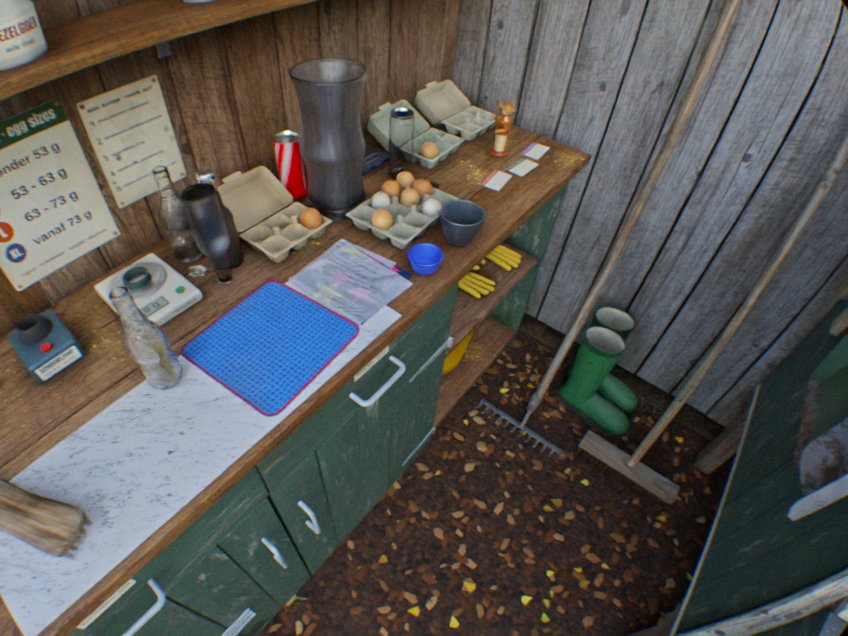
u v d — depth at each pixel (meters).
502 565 1.344
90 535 0.544
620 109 1.263
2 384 0.688
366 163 1.145
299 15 0.929
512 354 1.893
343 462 0.970
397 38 1.192
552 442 1.631
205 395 0.694
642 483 1.434
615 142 1.328
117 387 0.698
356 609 1.250
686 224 1.327
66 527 0.510
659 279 1.487
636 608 1.264
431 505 1.466
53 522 0.511
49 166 0.698
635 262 1.512
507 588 1.304
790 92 0.965
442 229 0.947
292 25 0.929
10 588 0.487
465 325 1.336
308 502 0.928
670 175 1.278
